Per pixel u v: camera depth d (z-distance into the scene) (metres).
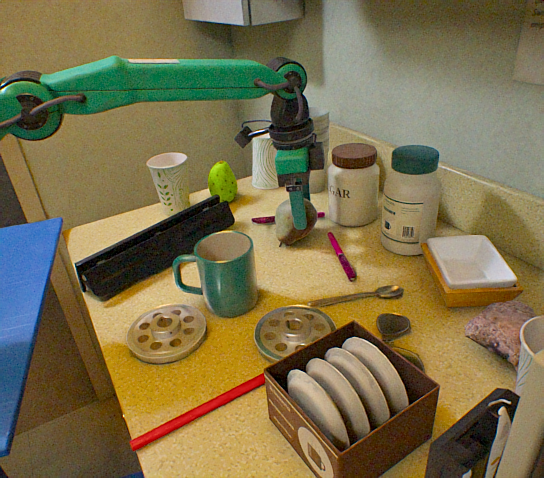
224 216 0.835
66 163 1.289
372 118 0.919
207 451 0.463
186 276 0.734
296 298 0.661
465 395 0.494
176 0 1.244
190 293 0.660
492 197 0.703
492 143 0.696
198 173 1.498
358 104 0.943
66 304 1.460
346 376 0.437
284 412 0.440
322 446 0.389
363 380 0.419
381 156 0.901
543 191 0.649
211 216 0.821
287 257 0.756
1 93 0.525
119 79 0.558
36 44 1.135
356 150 0.787
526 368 0.410
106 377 1.673
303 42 1.045
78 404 1.692
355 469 0.390
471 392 0.496
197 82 0.593
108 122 1.296
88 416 1.641
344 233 0.806
